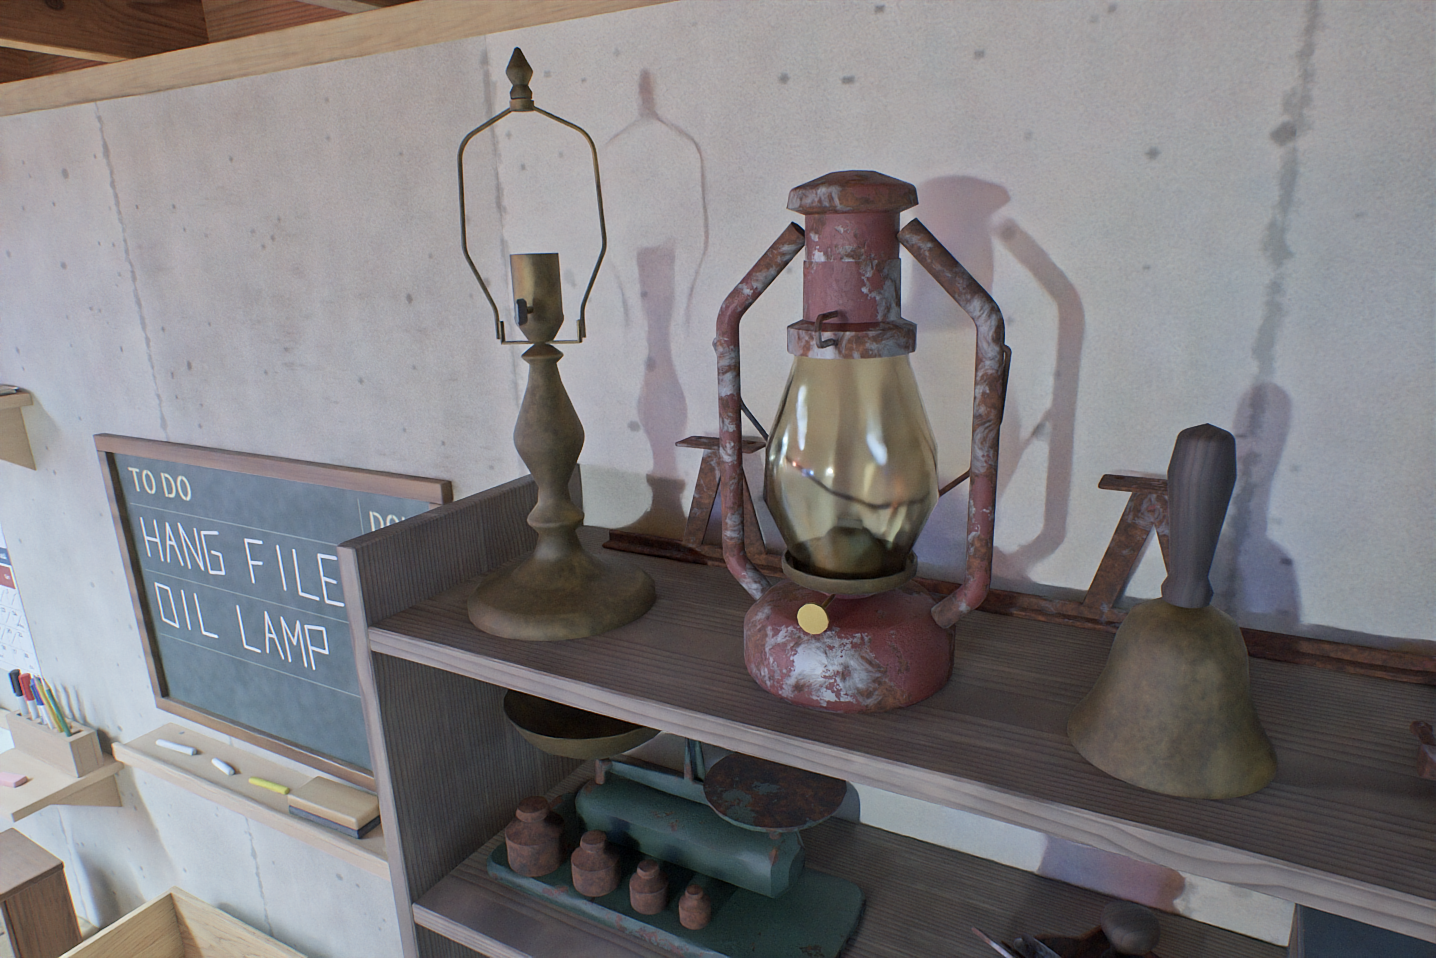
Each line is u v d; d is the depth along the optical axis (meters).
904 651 0.512
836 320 0.489
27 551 1.469
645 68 0.714
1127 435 0.613
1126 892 0.701
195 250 1.051
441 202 0.852
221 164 0.989
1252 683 0.533
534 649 0.610
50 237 1.192
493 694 0.783
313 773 1.226
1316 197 0.528
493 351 0.869
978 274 0.633
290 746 1.208
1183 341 0.582
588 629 0.626
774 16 0.654
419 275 0.890
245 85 0.939
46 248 1.203
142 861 1.571
